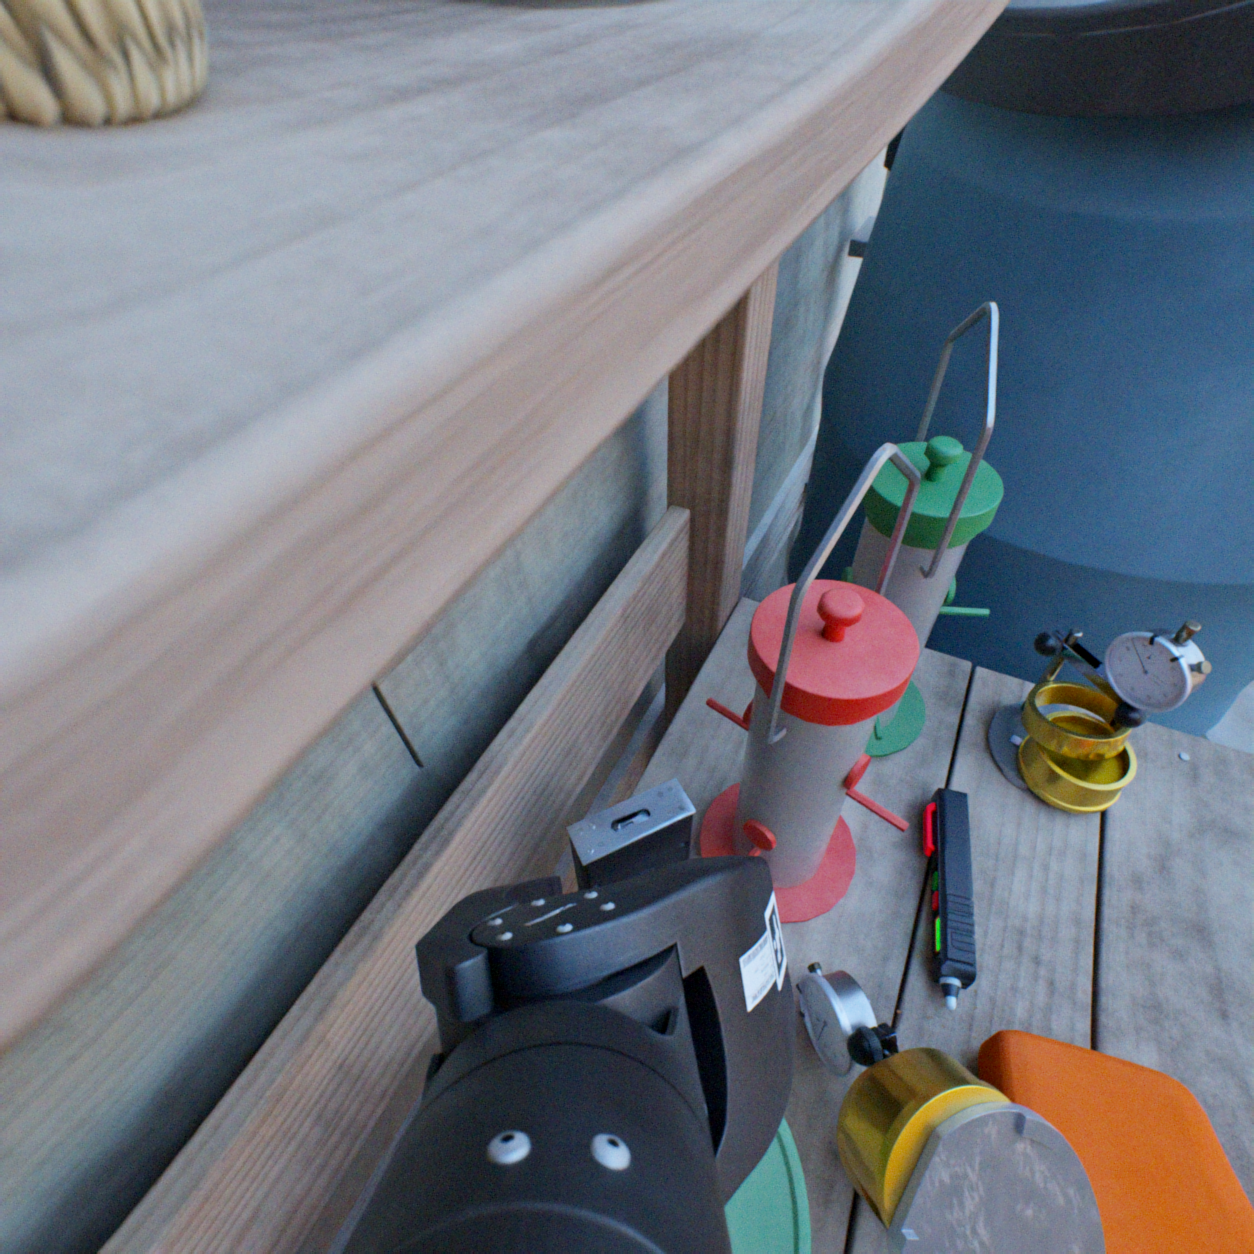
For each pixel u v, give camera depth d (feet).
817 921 1.632
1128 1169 1.199
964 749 1.946
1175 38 1.402
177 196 0.217
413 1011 1.362
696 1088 0.499
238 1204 1.047
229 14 0.413
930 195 1.891
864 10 0.451
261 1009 1.315
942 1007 1.504
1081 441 1.797
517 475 0.194
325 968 1.138
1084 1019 1.485
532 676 1.906
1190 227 1.499
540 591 1.765
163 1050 1.106
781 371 3.285
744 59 0.370
